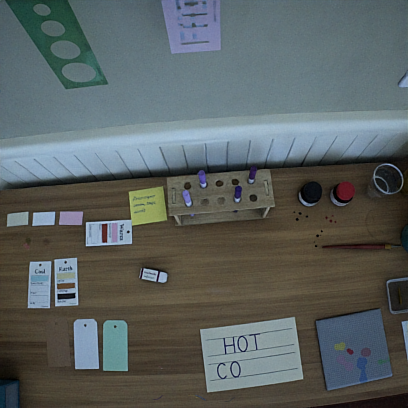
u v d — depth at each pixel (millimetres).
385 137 705
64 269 736
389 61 462
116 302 715
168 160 758
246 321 699
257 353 680
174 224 758
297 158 792
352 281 713
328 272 720
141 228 757
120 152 701
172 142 615
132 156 725
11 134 588
